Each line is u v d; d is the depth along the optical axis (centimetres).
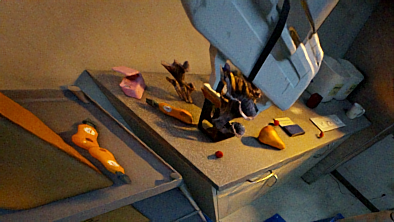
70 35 28.4
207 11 11.5
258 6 12.2
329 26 59.2
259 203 141.0
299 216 154.5
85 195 28.7
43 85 31.9
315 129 63.0
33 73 29.8
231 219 124.1
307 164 110.6
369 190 188.4
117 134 35.2
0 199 21.1
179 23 35.2
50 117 31.1
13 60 27.4
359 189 196.6
